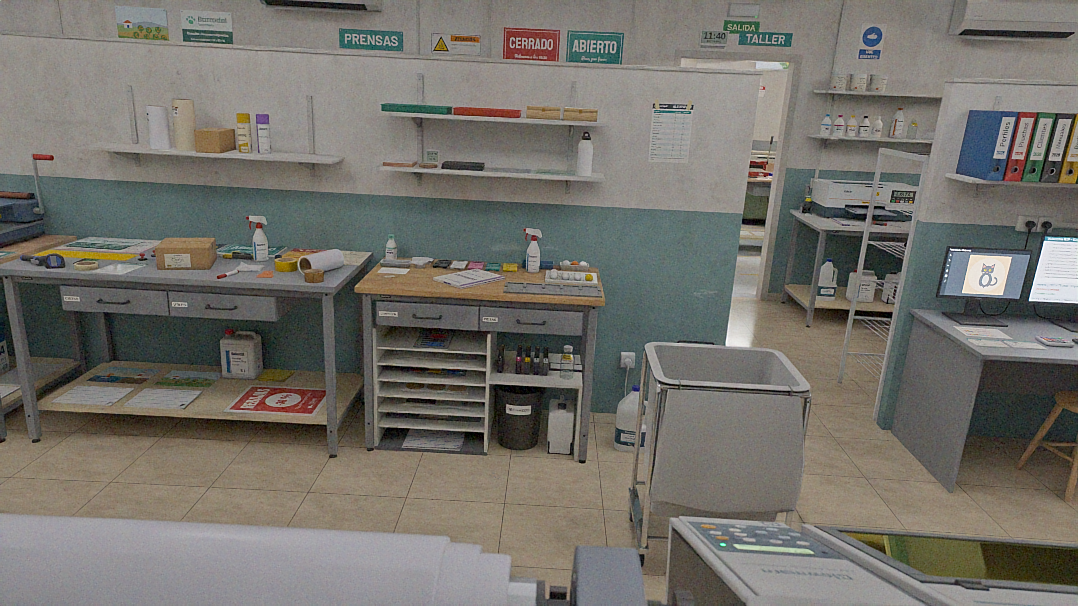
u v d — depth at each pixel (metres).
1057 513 3.552
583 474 3.668
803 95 6.374
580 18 6.258
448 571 0.919
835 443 4.133
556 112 3.700
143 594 0.895
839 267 6.792
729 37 6.261
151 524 0.971
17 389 3.896
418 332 3.909
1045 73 6.265
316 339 4.294
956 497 3.641
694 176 3.951
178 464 3.593
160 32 6.408
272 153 3.908
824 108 6.399
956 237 3.998
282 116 3.937
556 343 4.250
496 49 6.352
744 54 6.288
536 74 3.830
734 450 2.711
